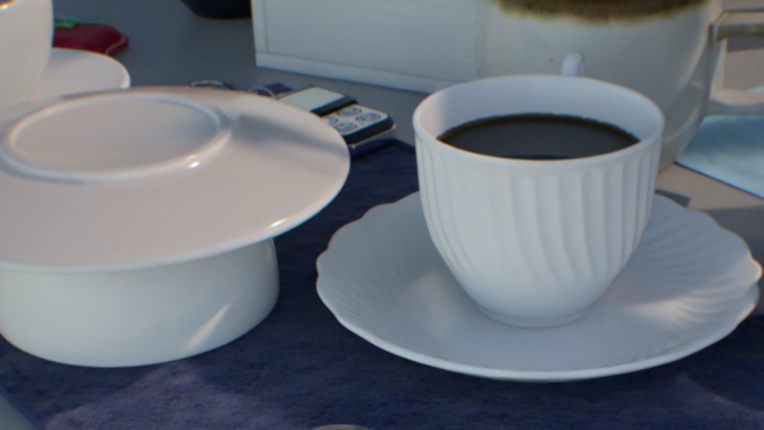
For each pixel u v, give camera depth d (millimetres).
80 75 706
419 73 720
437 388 479
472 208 465
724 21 586
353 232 535
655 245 543
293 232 582
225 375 488
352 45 730
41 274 485
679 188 622
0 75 634
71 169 472
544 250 466
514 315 495
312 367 492
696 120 606
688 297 514
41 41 647
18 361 499
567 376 446
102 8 856
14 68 638
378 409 468
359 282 517
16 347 507
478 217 466
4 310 501
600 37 568
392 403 471
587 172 453
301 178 487
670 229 543
